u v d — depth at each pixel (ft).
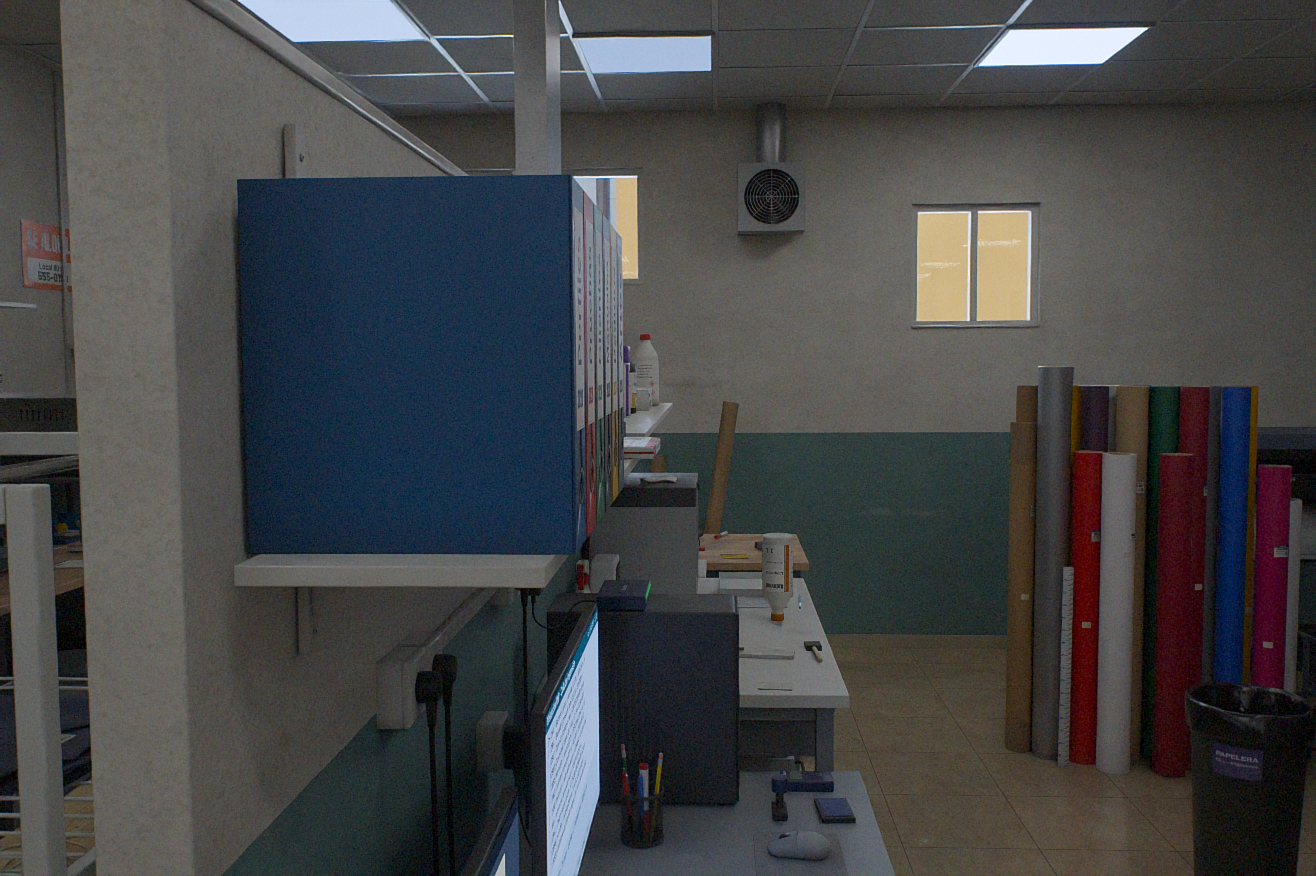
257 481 3.128
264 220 3.076
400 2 13.825
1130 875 11.520
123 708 2.841
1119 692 14.216
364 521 3.121
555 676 4.957
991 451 20.235
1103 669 14.313
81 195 2.755
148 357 2.775
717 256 20.234
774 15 14.462
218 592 3.010
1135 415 14.435
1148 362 19.989
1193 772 10.849
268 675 3.344
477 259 3.055
